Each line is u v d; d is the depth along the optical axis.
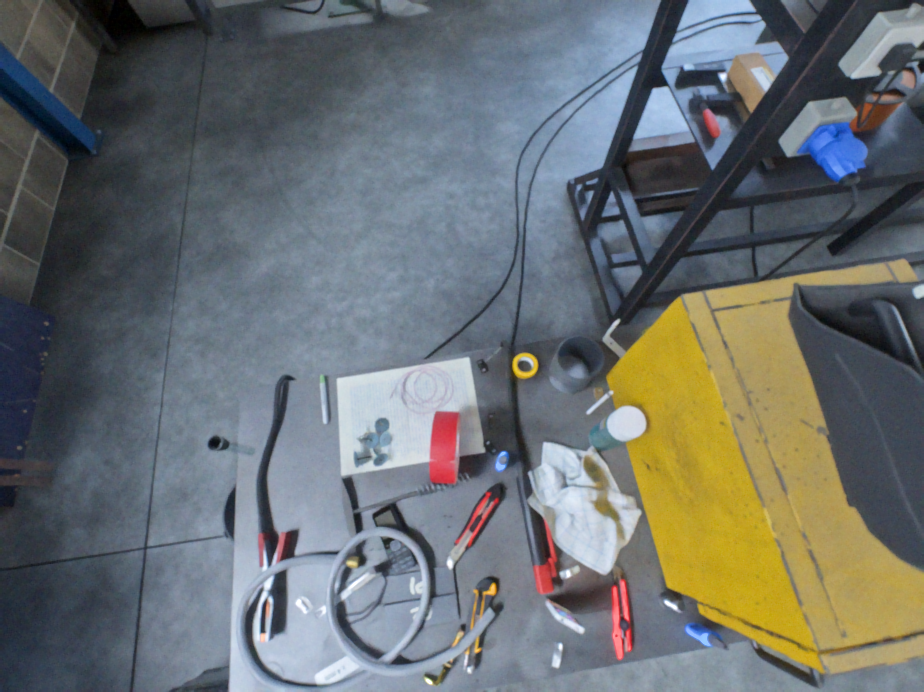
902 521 0.365
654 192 1.664
